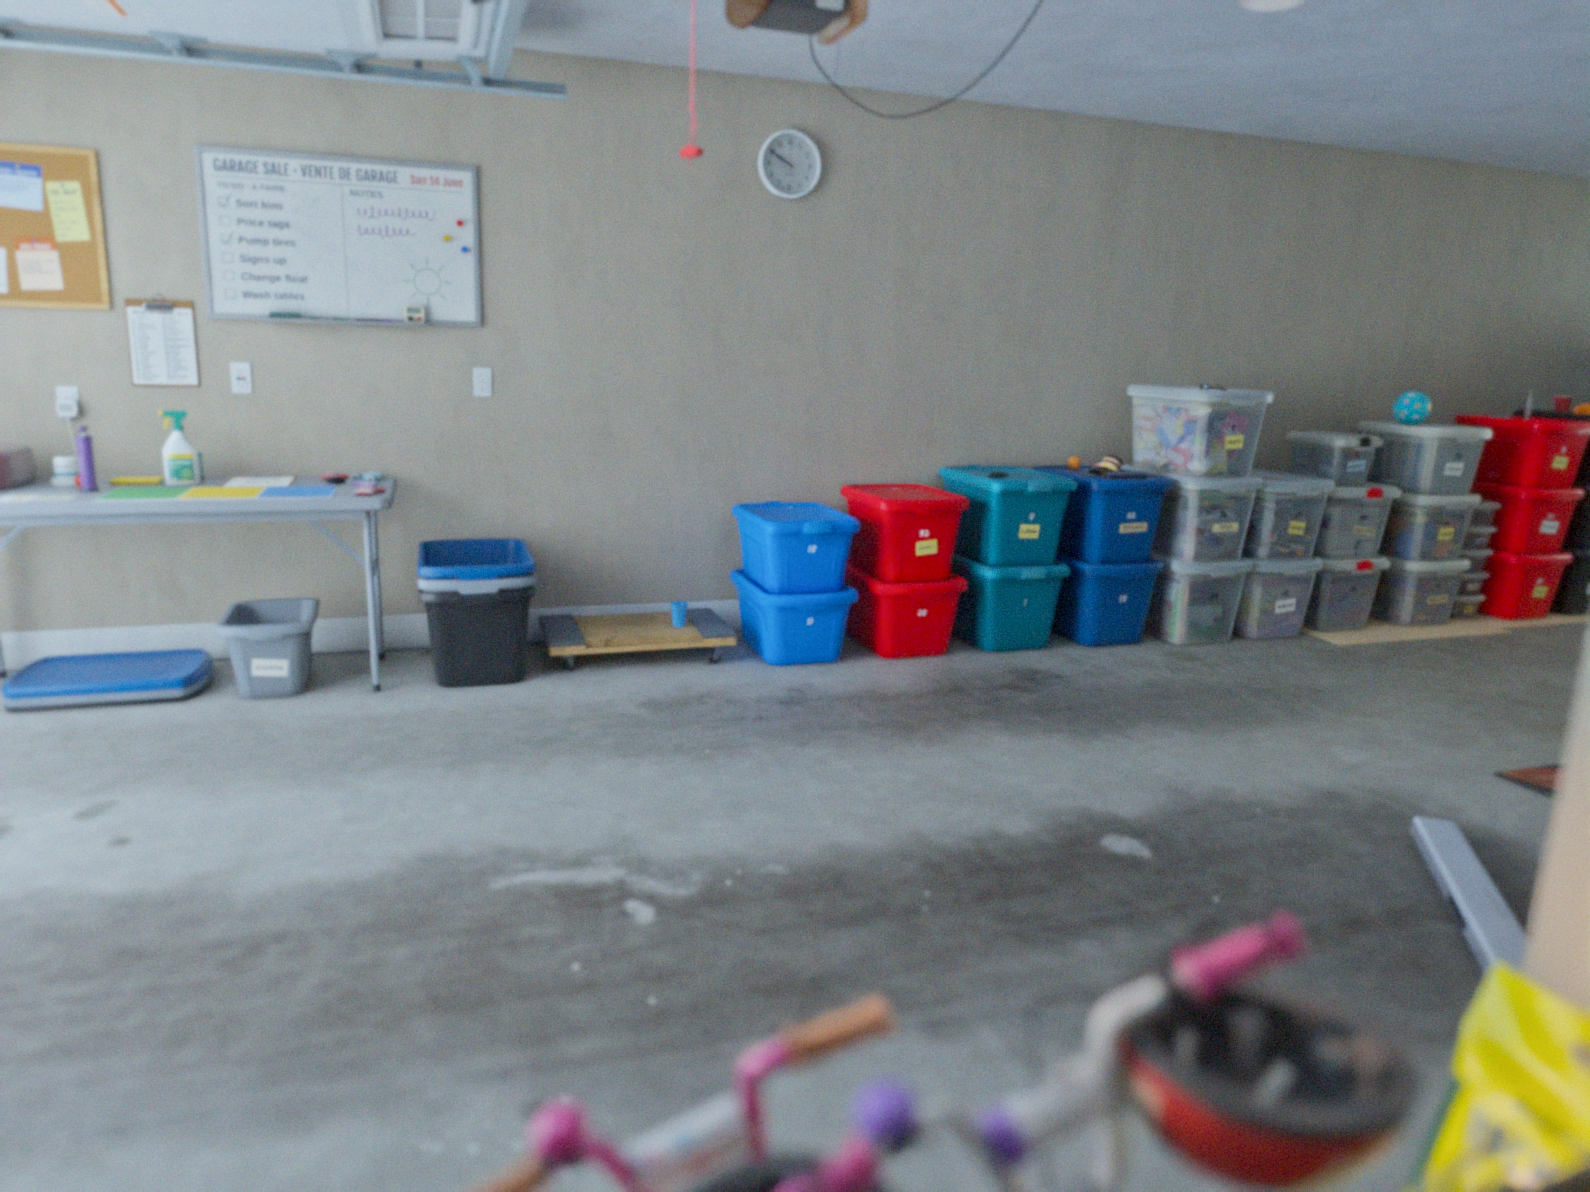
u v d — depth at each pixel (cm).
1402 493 546.0
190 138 393.9
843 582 499.6
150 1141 174.5
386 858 273.3
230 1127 178.4
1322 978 233.1
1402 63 400.3
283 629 380.1
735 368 478.2
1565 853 123.9
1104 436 547.0
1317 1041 100.3
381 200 417.7
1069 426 539.2
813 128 466.4
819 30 295.9
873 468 509.9
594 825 296.3
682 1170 99.9
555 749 350.6
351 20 332.4
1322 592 534.7
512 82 397.4
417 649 457.7
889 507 448.4
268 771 324.9
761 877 270.3
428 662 439.9
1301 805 325.1
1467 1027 133.5
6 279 384.1
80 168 384.1
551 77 428.6
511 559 455.2
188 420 413.6
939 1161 176.6
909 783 332.5
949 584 461.8
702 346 471.4
